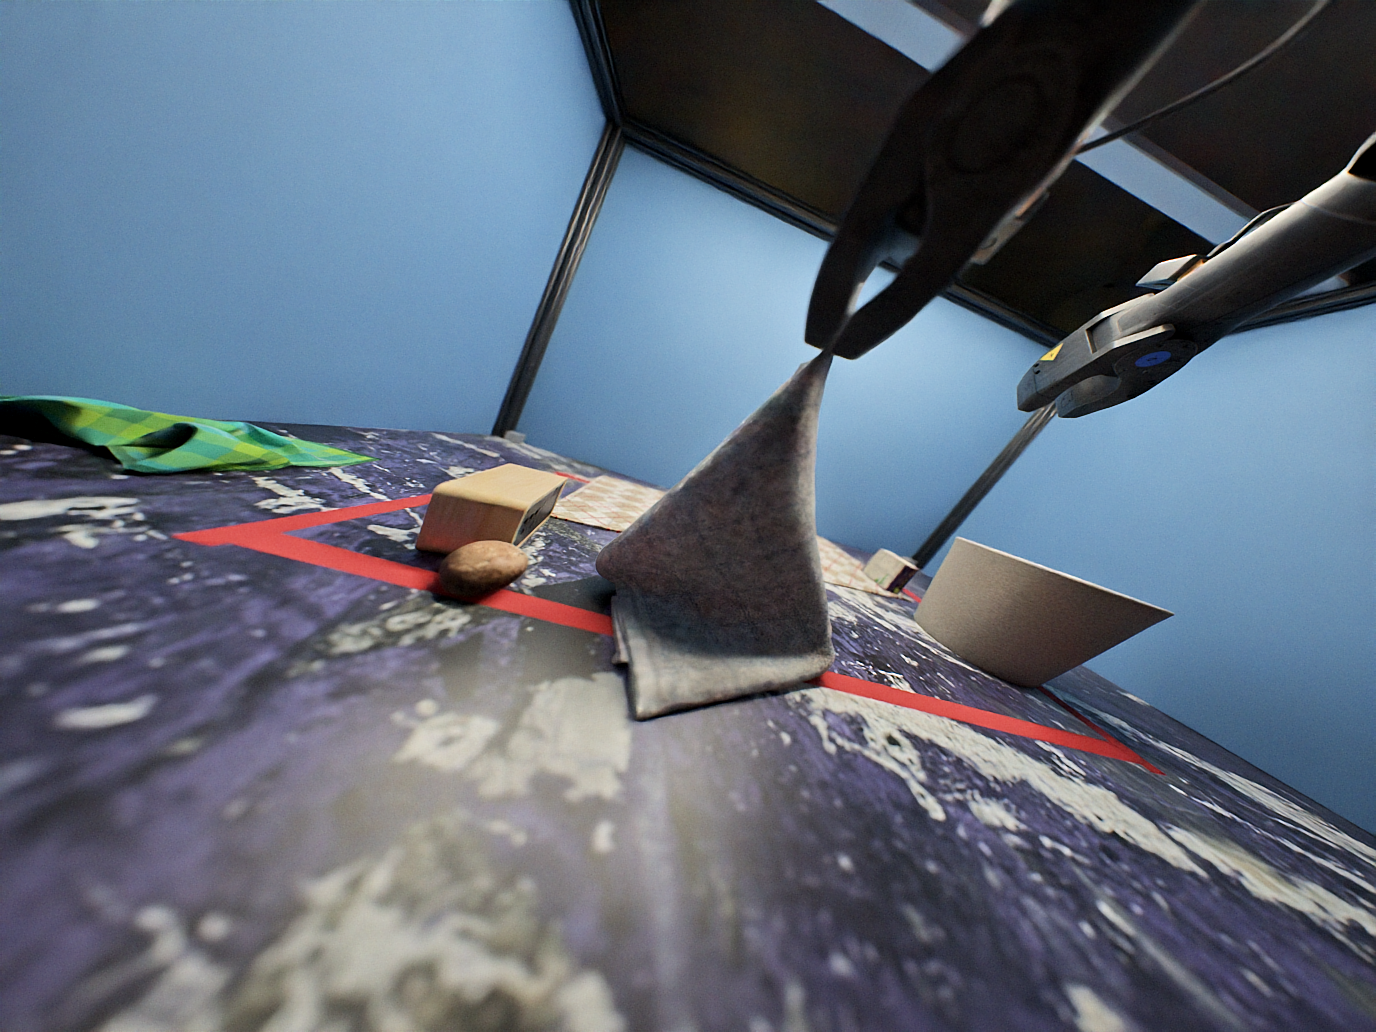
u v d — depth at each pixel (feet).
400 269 1.210
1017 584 1.025
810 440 0.648
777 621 0.740
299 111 0.825
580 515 1.206
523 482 0.833
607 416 2.288
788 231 1.993
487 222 1.418
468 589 0.572
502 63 1.165
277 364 1.036
